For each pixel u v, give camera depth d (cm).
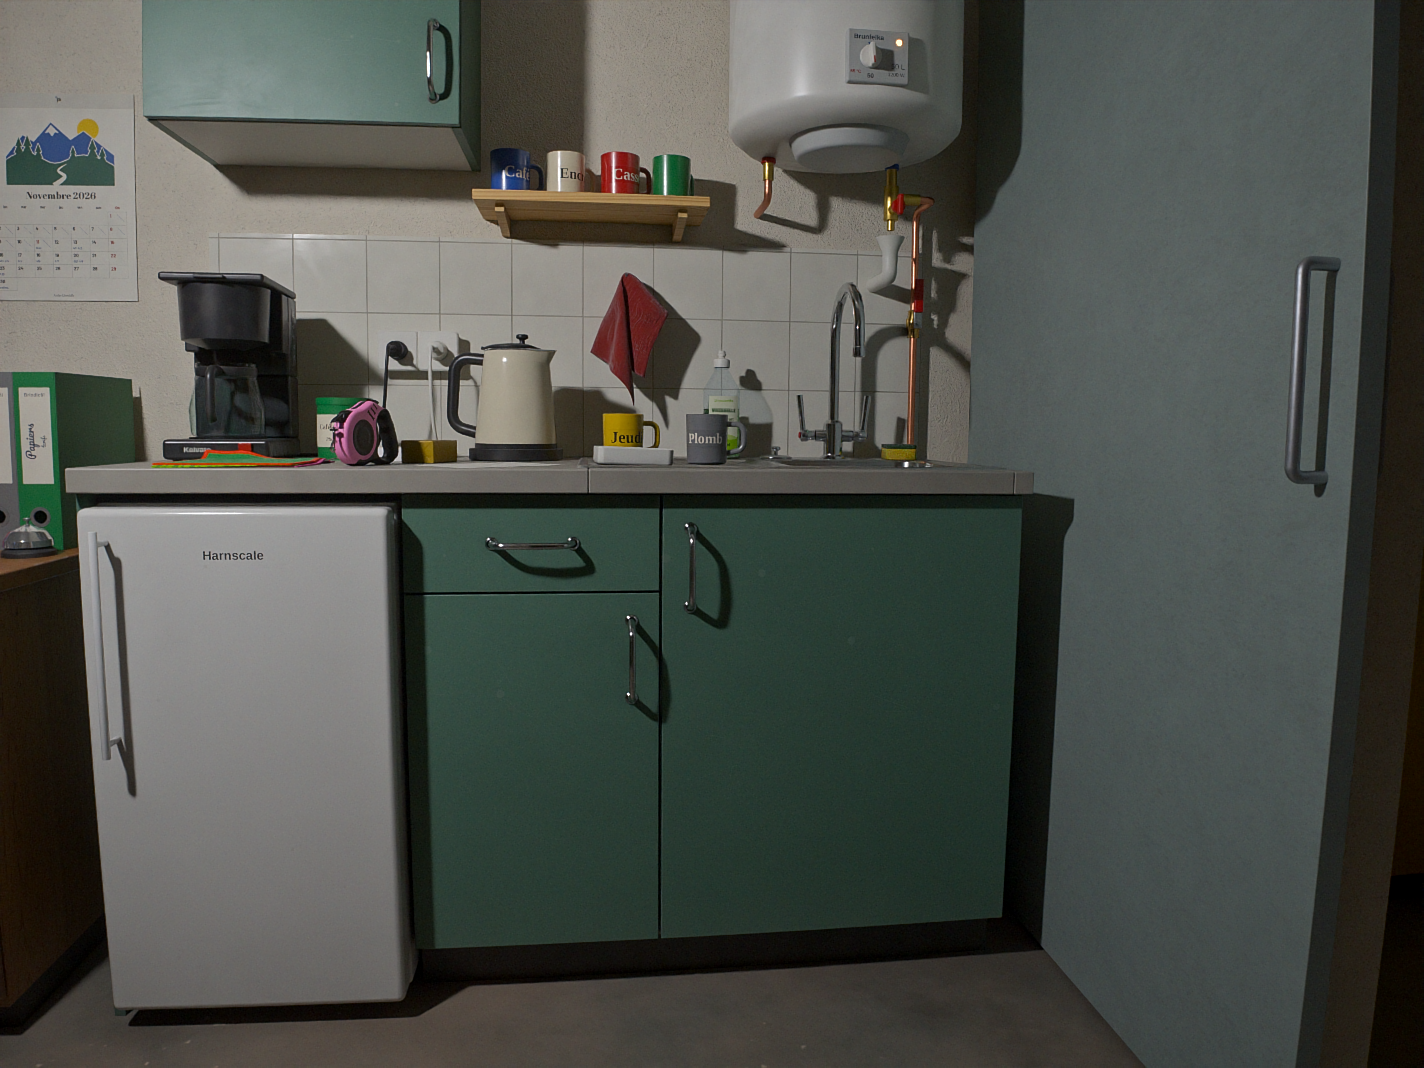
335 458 163.4
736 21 176.5
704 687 158.4
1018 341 187.3
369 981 150.7
